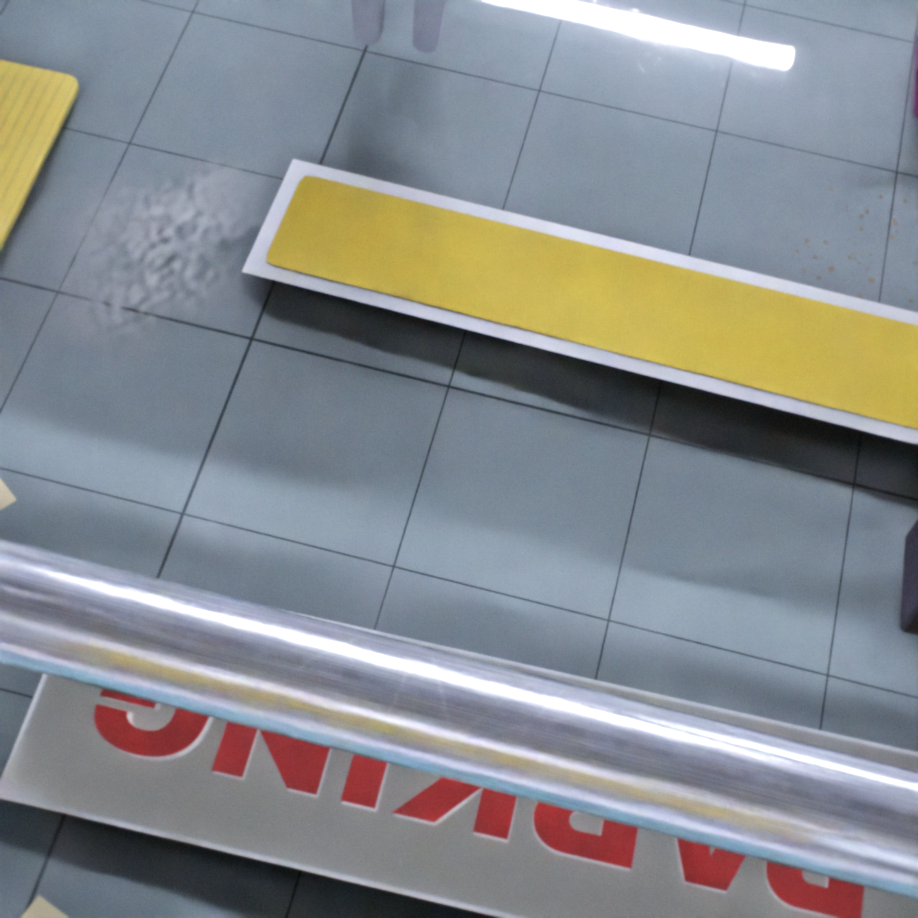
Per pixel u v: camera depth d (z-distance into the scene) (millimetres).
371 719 296
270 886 593
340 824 591
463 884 581
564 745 293
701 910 579
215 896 589
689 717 301
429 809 594
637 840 591
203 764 601
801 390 702
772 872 586
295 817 591
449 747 295
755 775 292
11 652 304
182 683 300
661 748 293
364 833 589
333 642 301
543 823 593
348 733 298
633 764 292
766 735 301
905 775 297
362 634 306
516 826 593
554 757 293
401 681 297
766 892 583
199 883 591
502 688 298
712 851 590
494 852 587
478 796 598
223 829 588
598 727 295
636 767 292
